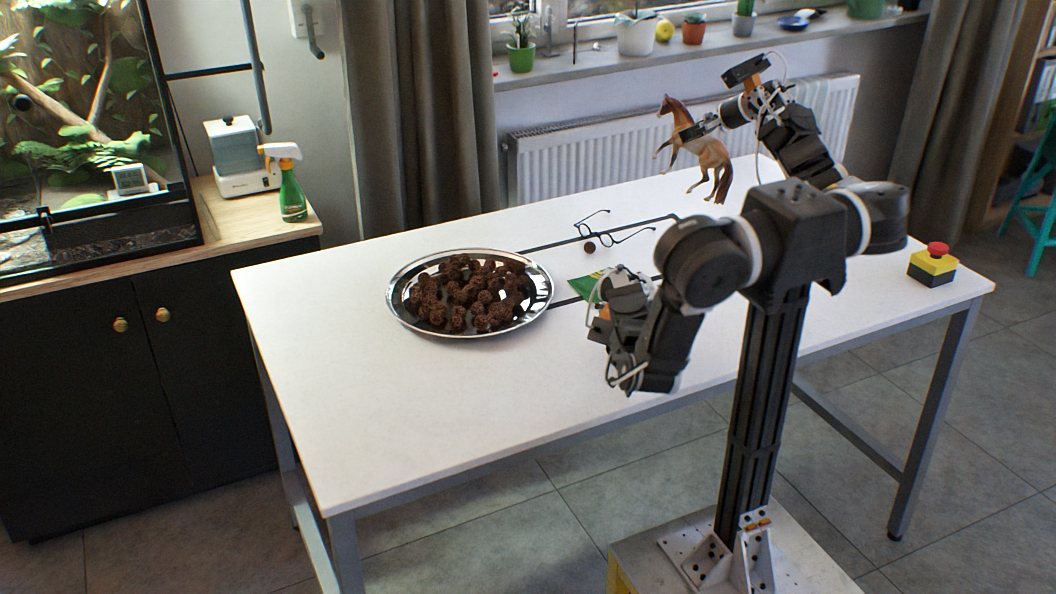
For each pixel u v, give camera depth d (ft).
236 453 7.684
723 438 8.541
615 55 8.873
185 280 6.686
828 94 10.355
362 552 7.354
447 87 7.575
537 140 8.860
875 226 4.084
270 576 7.145
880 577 7.101
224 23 7.346
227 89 7.620
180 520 7.672
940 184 11.220
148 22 5.734
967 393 9.113
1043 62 10.882
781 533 5.496
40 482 6.978
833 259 3.985
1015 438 8.517
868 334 5.703
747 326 4.361
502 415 4.873
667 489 7.957
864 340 5.716
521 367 5.251
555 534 7.510
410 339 5.507
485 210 8.335
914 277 6.080
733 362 5.281
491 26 8.683
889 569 7.170
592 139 9.179
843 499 7.840
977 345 9.842
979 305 6.144
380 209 7.629
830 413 7.757
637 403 4.956
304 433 4.754
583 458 8.313
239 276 6.179
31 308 6.272
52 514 7.168
